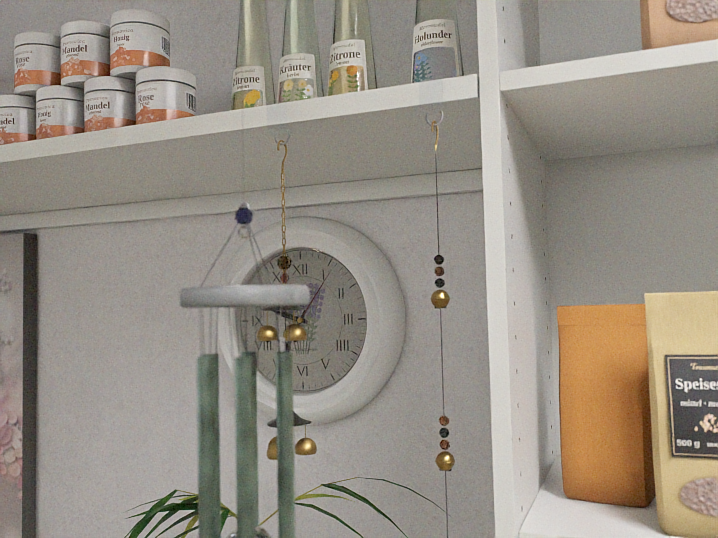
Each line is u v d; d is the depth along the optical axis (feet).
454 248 3.265
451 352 3.247
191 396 3.775
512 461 1.993
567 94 2.126
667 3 1.973
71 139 2.677
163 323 3.866
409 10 3.405
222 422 3.694
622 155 2.980
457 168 3.163
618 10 3.014
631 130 2.592
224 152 2.734
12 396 4.109
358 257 3.295
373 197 3.360
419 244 3.330
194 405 3.765
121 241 4.003
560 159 3.077
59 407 4.119
